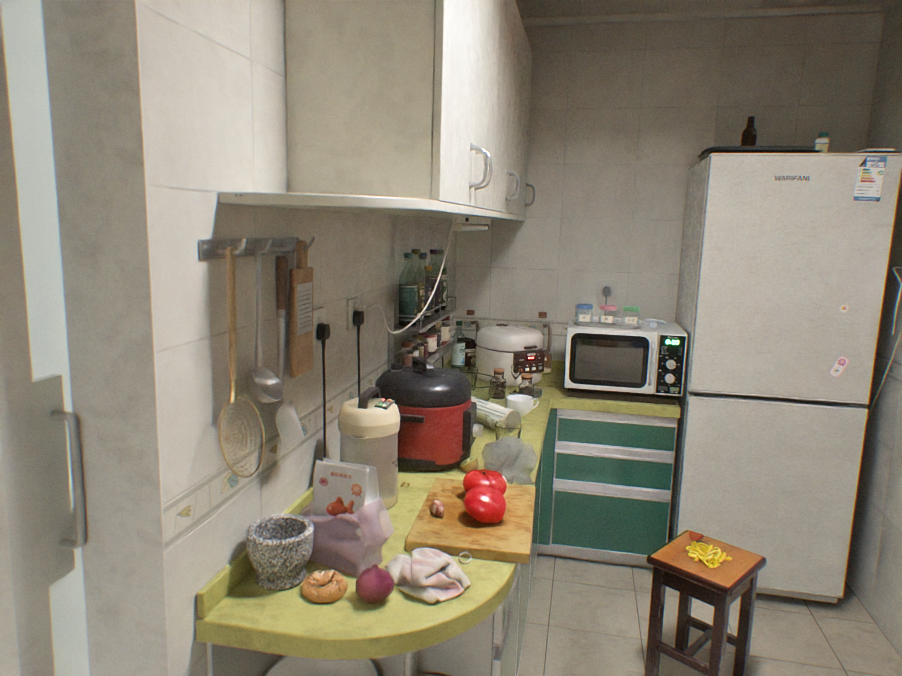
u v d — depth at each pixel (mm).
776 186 2402
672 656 2118
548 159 3193
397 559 1362
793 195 2396
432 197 1389
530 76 3087
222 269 1212
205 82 1126
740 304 2491
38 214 1042
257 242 1325
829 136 2936
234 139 1227
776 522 2592
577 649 2343
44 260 1059
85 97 984
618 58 3059
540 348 2972
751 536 2620
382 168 1400
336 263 1762
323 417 1681
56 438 1085
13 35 981
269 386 1348
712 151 2506
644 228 3154
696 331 2538
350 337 1903
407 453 1905
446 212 1489
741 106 2988
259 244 1333
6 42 971
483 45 1793
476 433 1978
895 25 2714
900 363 2481
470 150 1694
